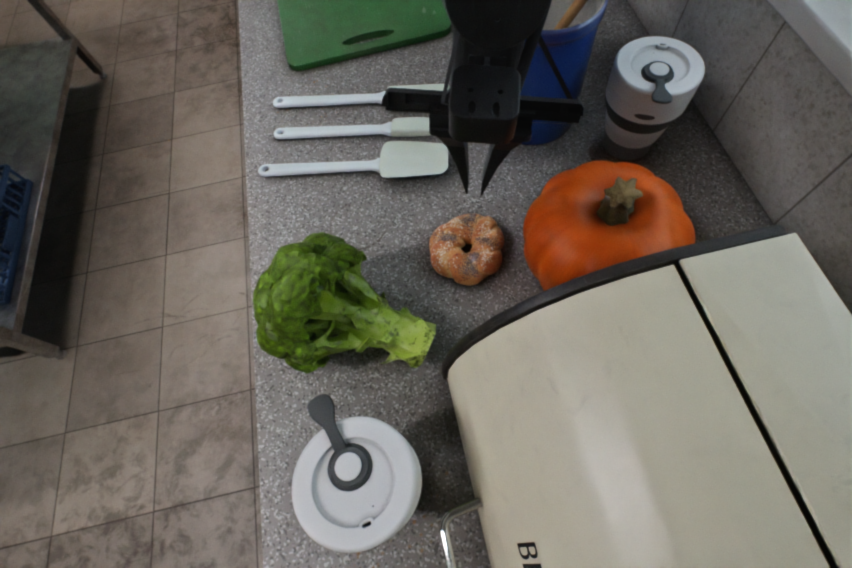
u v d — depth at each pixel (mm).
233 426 1368
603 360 290
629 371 282
